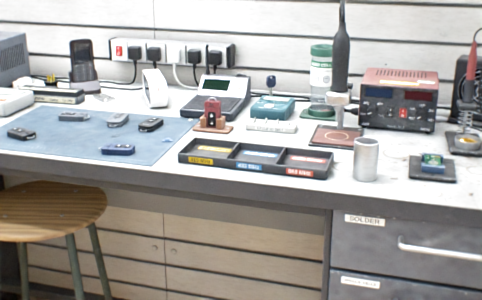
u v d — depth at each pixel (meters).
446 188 1.076
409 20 1.517
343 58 1.234
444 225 1.042
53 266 2.106
